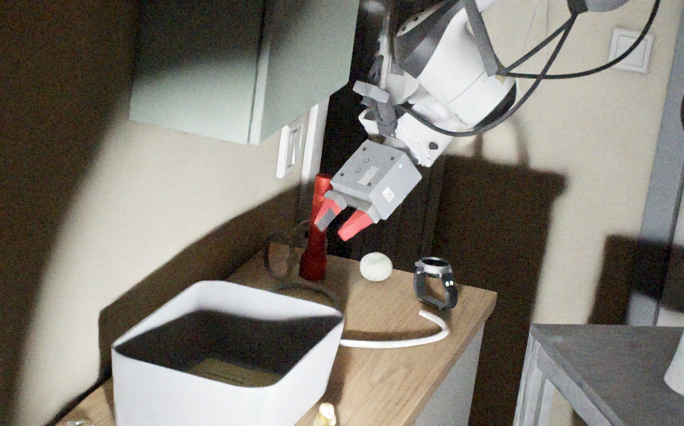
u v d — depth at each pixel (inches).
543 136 156.55
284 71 88.42
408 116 104.49
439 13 101.14
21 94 76.64
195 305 94.30
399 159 103.39
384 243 159.21
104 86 84.89
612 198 156.23
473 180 159.31
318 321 93.70
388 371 96.95
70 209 84.15
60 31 79.00
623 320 158.71
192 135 97.71
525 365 115.28
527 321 161.20
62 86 80.41
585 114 155.04
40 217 81.13
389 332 102.05
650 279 156.58
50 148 80.59
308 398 89.98
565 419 162.54
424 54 101.11
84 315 88.51
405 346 100.45
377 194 102.97
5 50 74.34
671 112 152.43
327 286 107.49
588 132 155.36
